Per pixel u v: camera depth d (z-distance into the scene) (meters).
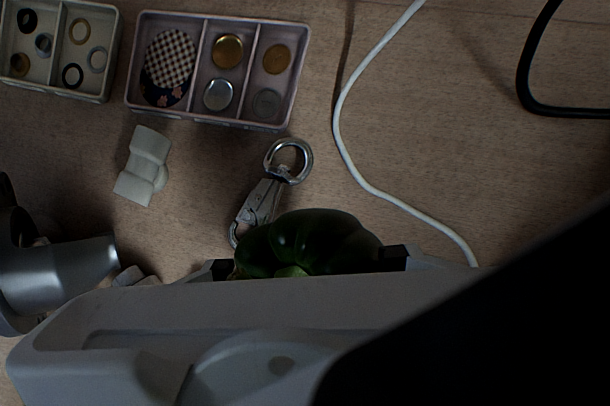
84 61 0.347
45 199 0.386
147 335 0.124
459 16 0.277
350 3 0.292
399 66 0.292
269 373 0.083
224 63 0.317
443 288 0.106
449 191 0.298
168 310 0.131
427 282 0.110
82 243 0.305
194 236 0.355
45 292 0.300
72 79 0.353
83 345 0.123
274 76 0.311
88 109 0.358
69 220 0.384
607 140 0.269
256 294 0.127
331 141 0.312
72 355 0.100
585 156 0.274
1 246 0.282
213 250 0.352
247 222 0.329
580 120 0.271
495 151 0.286
